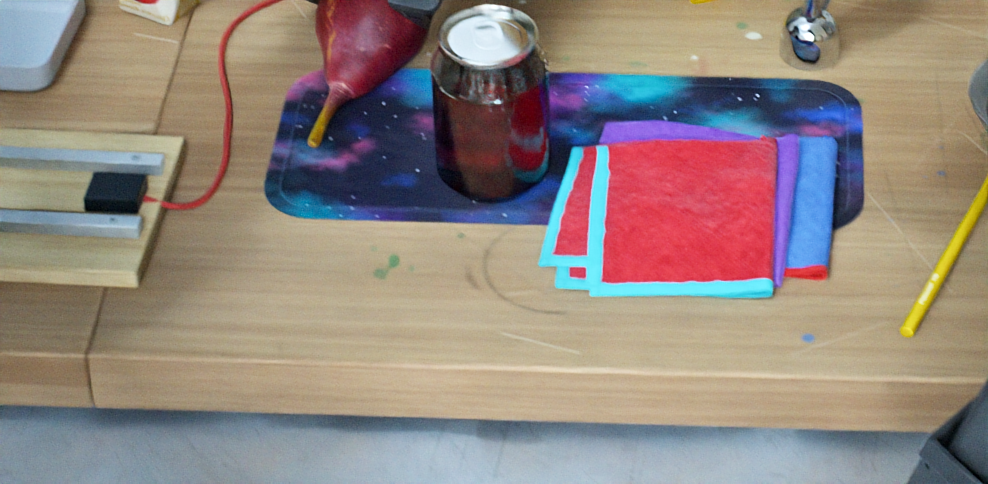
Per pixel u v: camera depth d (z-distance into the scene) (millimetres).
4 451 1457
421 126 1607
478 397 1455
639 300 1486
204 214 1543
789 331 1466
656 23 1695
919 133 1606
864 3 1713
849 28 1691
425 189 1559
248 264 1509
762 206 1512
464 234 1530
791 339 1461
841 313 1478
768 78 1646
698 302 1485
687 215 1514
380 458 1454
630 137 1584
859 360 1448
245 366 1448
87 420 1476
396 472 1445
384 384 1452
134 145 1574
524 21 1526
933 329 1468
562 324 1470
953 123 1614
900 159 1586
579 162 1572
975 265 1511
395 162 1579
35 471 1445
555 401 1454
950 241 1521
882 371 1442
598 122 1611
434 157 1583
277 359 1447
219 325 1468
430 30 1688
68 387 1462
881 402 1446
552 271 1505
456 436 1467
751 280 1483
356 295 1488
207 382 1456
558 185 1563
